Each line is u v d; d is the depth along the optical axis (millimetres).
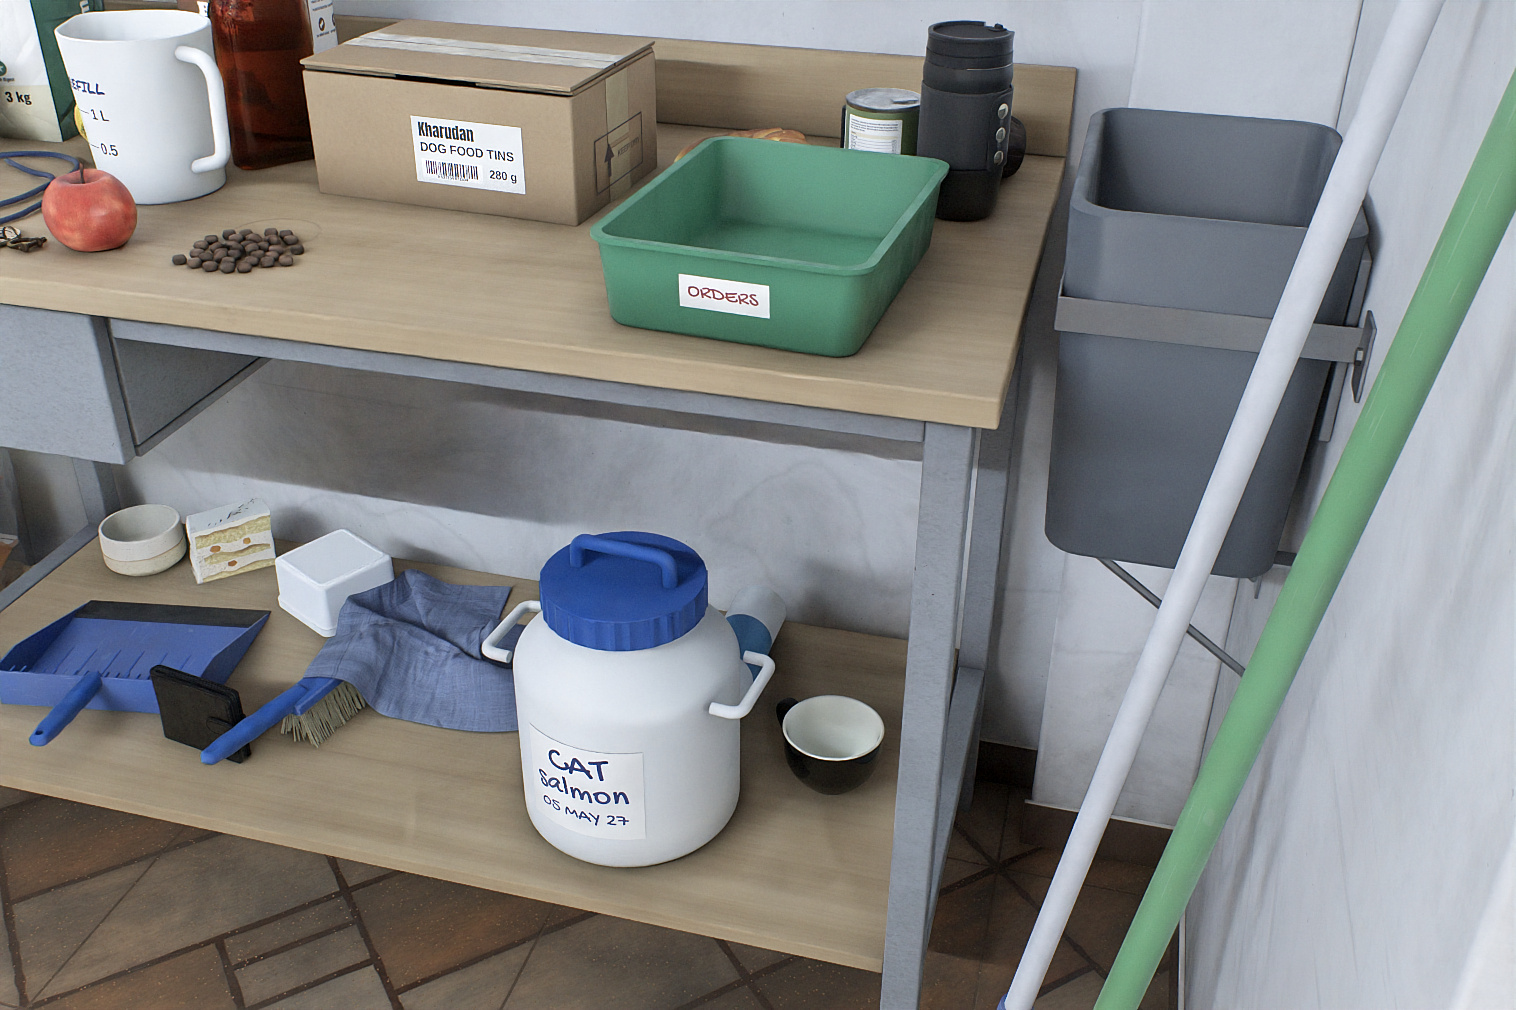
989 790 1922
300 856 1804
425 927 1705
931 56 1255
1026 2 1447
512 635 1748
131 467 2072
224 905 1732
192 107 1309
